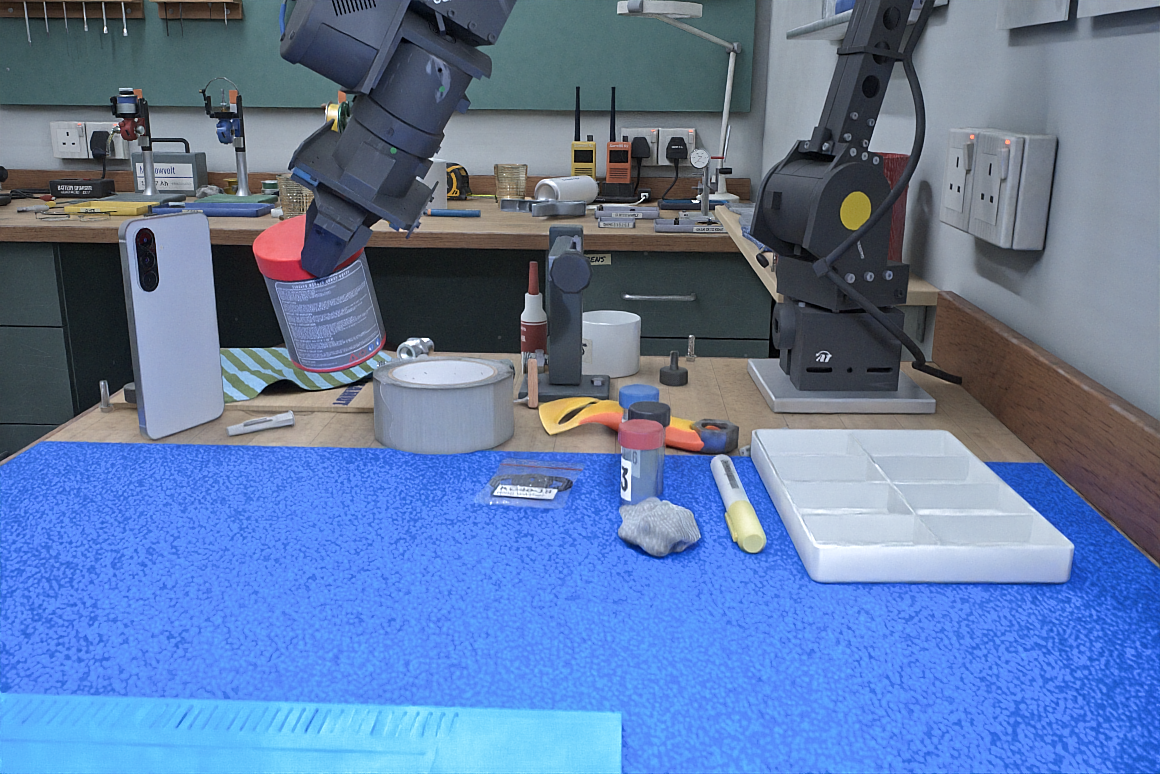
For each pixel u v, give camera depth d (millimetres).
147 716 438
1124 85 692
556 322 895
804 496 657
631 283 1962
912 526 609
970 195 893
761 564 588
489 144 2517
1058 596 555
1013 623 526
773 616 531
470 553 599
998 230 823
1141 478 617
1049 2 790
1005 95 909
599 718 437
